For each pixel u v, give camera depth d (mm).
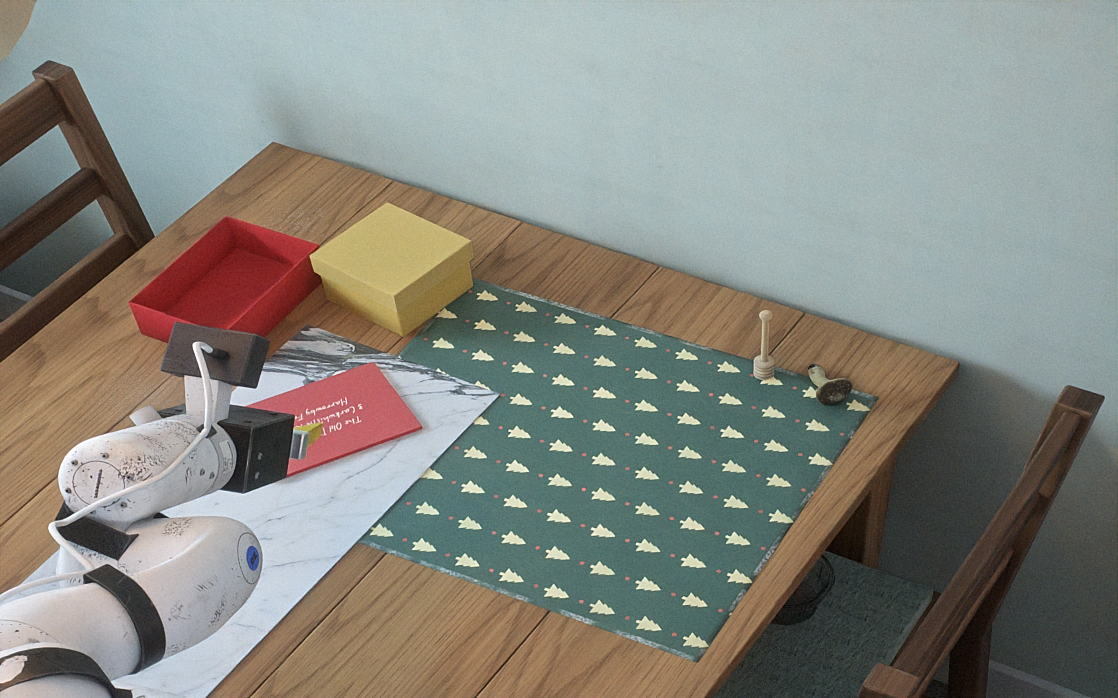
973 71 1687
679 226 2068
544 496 1878
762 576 1795
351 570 1824
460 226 2169
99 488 1349
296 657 1755
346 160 2288
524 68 1989
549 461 1910
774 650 2047
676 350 2012
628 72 1913
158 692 1384
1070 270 1823
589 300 2073
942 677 2524
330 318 2073
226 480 1464
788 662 2035
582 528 1847
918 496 2246
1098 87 1631
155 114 2420
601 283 2091
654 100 1927
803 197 1931
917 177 1827
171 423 1428
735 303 2058
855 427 1922
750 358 1998
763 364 1956
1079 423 1724
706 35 1817
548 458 1913
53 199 2219
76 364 2042
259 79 2244
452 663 1742
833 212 1926
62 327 2084
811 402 1949
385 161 2249
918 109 1756
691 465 1897
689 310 2054
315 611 1792
